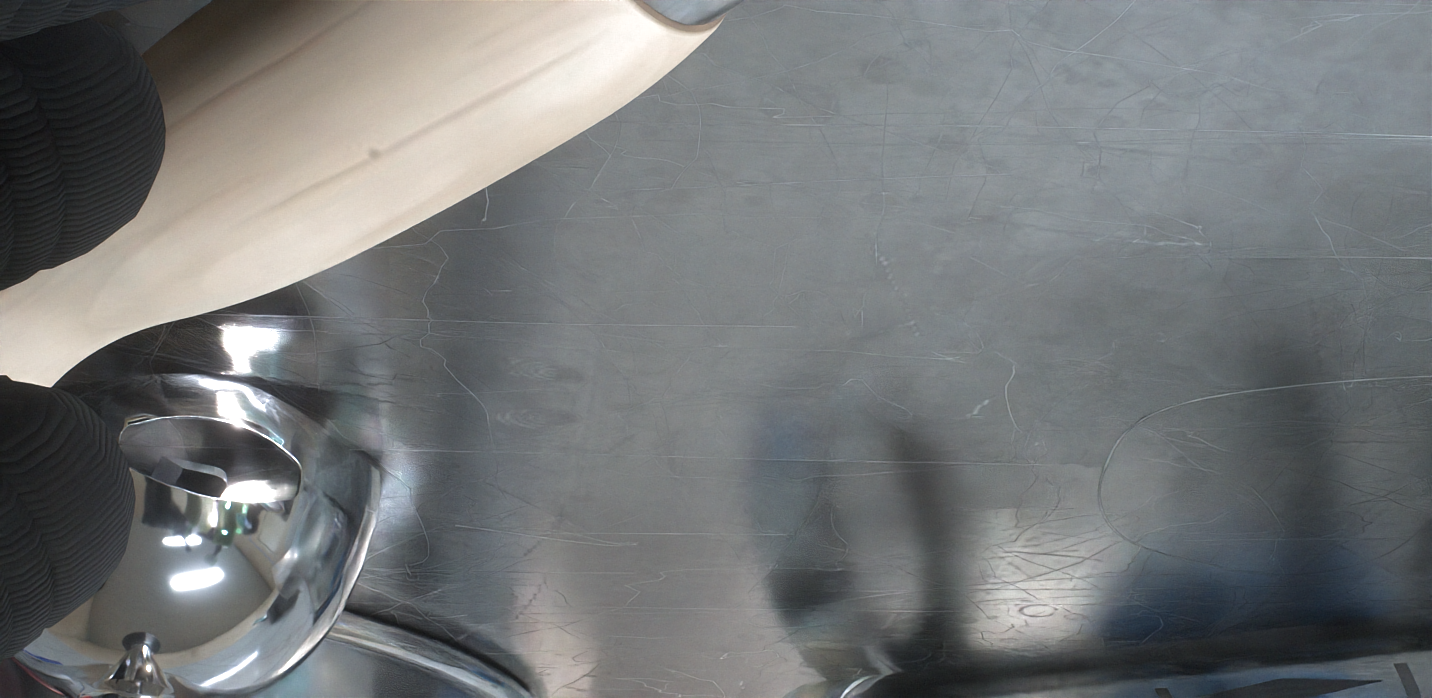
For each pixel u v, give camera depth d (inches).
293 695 17.72
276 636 14.01
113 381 13.53
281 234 8.96
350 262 12.14
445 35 8.20
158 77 9.02
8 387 5.49
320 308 12.71
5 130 4.99
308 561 13.97
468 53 8.20
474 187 8.84
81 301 9.63
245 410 13.69
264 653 14.03
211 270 9.20
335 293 12.52
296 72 8.53
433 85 8.31
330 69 8.45
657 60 8.27
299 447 13.87
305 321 12.89
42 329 9.86
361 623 18.03
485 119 8.38
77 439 5.41
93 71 5.16
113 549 5.49
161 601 13.51
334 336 13.06
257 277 9.25
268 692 17.61
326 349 13.24
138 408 13.48
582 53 8.14
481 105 8.33
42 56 5.11
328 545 14.10
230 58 8.73
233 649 13.85
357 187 8.70
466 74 8.25
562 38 8.10
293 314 12.81
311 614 14.17
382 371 13.50
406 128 8.45
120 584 13.45
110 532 5.46
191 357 13.46
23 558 5.23
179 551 13.47
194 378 13.63
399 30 8.27
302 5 8.53
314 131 8.57
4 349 9.99
